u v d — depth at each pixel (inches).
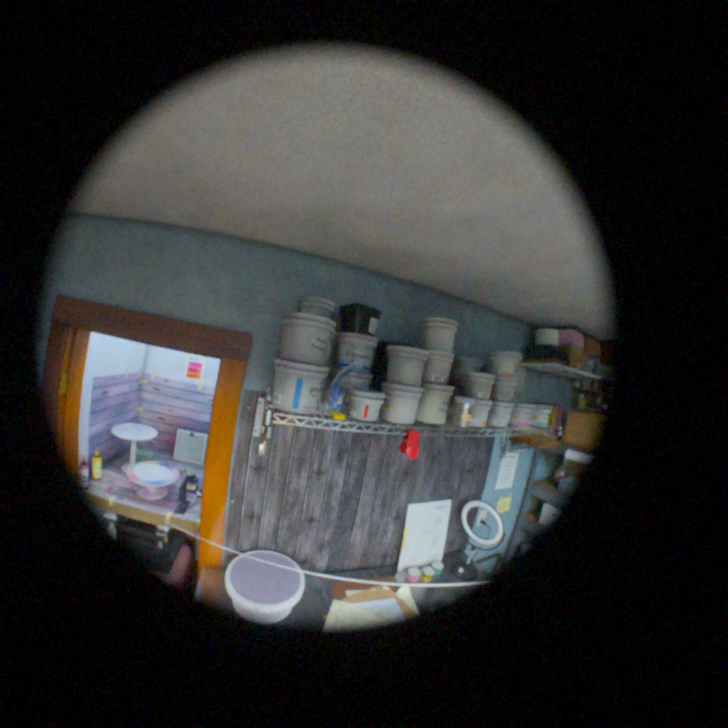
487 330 51.72
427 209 25.35
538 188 17.15
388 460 43.07
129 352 55.30
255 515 36.56
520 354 45.84
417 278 44.99
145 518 36.95
